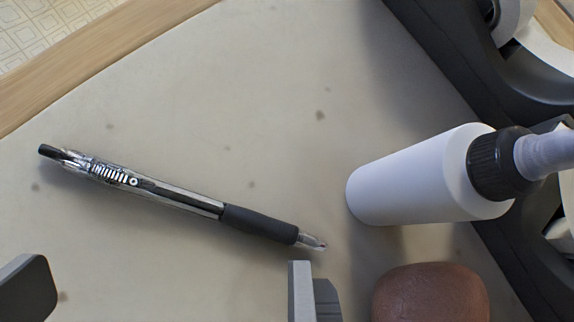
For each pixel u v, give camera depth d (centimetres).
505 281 20.6
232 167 17.9
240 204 17.6
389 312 14.9
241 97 18.7
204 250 16.8
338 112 19.9
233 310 16.6
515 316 20.4
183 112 17.8
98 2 100.1
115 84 17.2
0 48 91.0
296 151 18.9
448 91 22.1
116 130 16.8
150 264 16.1
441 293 14.4
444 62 21.3
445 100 21.8
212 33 18.9
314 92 19.8
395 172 14.4
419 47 22.2
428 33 20.7
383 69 21.2
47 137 16.0
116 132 16.8
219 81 18.5
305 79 19.8
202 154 17.6
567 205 16.2
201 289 16.5
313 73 20.0
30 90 16.2
